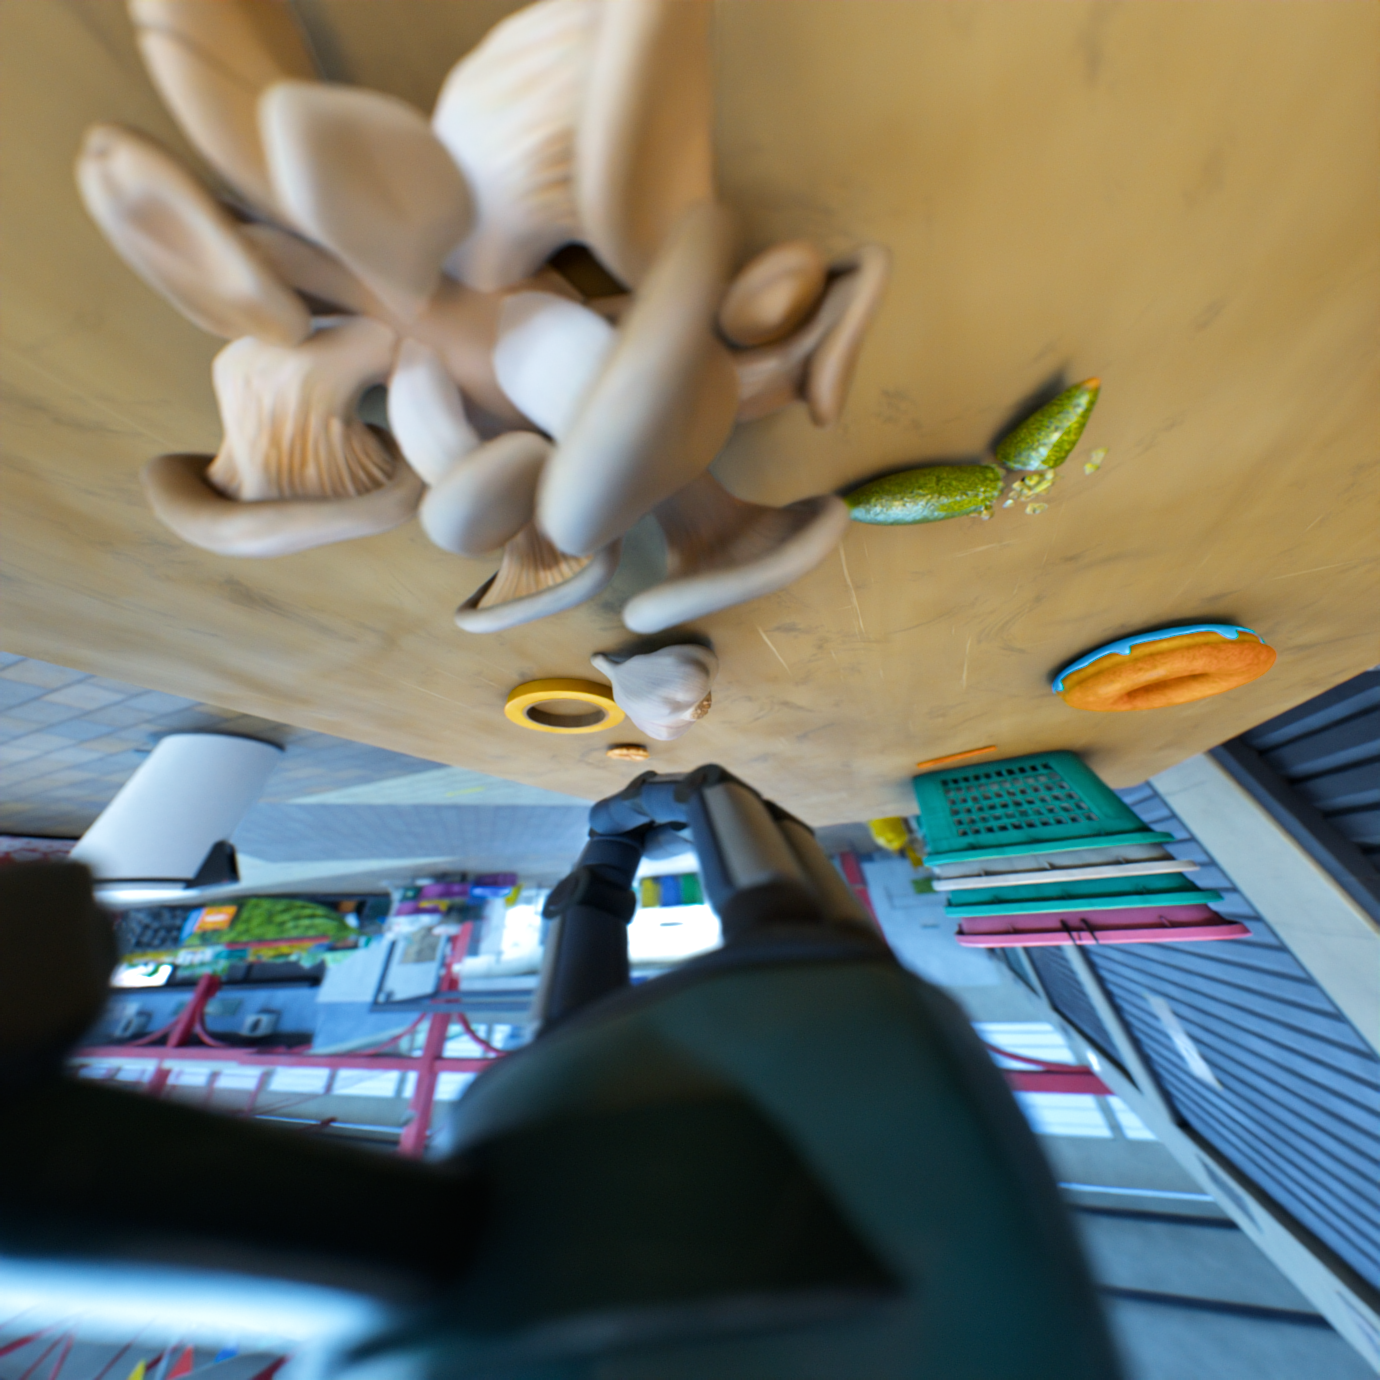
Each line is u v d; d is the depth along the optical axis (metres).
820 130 0.080
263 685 0.240
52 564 0.156
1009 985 10.615
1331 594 0.236
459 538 0.086
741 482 0.146
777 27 0.070
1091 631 0.253
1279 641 0.283
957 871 0.455
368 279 0.075
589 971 0.085
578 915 0.101
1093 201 0.091
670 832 0.128
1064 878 0.404
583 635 0.219
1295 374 0.127
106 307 0.095
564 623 0.209
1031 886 0.421
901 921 8.458
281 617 0.190
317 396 0.085
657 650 0.237
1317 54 0.077
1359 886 0.722
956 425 0.134
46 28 0.066
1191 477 0.158
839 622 0.226
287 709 0.267
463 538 0.087
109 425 0.116
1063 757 0.474
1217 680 0.260
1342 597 0.240
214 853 1.555
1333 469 0.160
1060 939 0.384
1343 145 0.087
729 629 0.224
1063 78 0.077
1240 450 0.149
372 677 0.241
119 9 0.065
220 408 0.114
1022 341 0.114
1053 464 0.130
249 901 7.507
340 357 0.084
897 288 0.102
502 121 0.058
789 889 0.062
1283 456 0.153
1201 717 0.416
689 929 12.745
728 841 0.074
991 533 0.176
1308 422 0.142
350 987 11.880
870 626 0.231
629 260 0.066
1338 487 0.168
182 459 0.096
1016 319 0.110
